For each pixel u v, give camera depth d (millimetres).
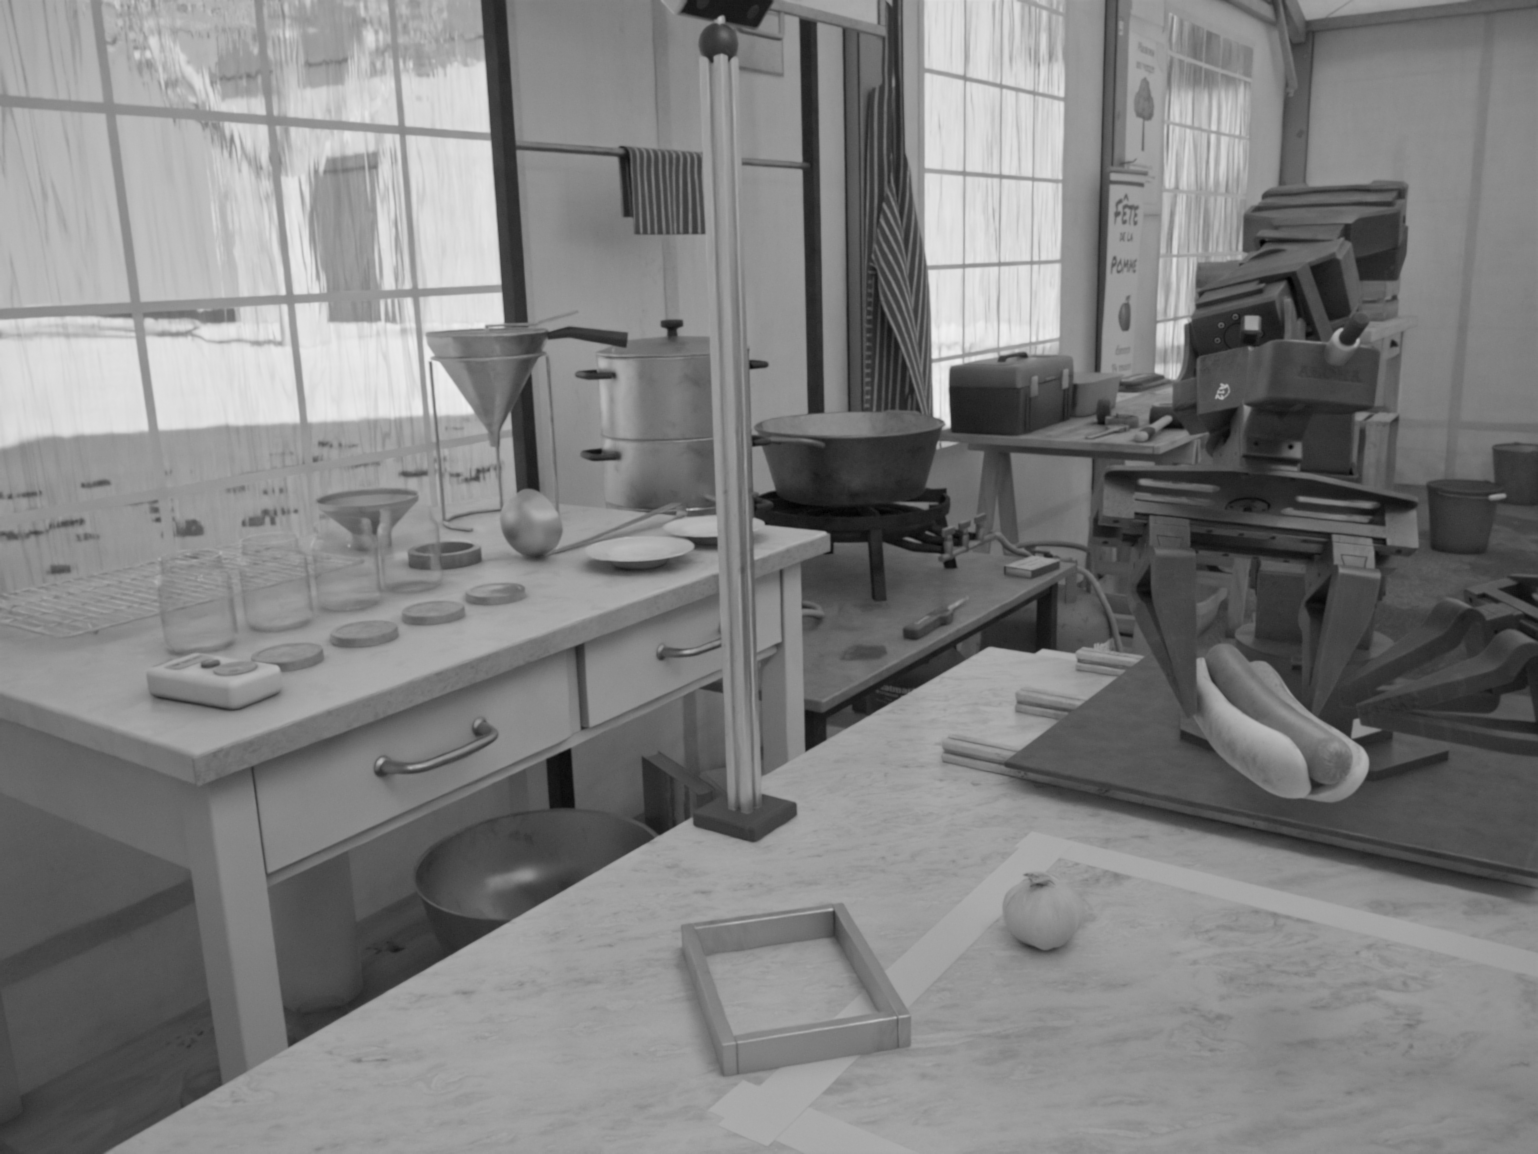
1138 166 4953
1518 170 6170
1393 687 616
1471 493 5113
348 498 1869
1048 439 3326
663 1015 767
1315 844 959
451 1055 734
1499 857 872
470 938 1758
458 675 1288
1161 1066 704
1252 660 1071
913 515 2530
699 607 1667
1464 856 876
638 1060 724
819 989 789
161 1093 1623
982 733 1201
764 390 3099
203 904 1151
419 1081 711
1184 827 994
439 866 1953
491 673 1325
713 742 3091
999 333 4123
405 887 2333
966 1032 741
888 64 3180
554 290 2488
